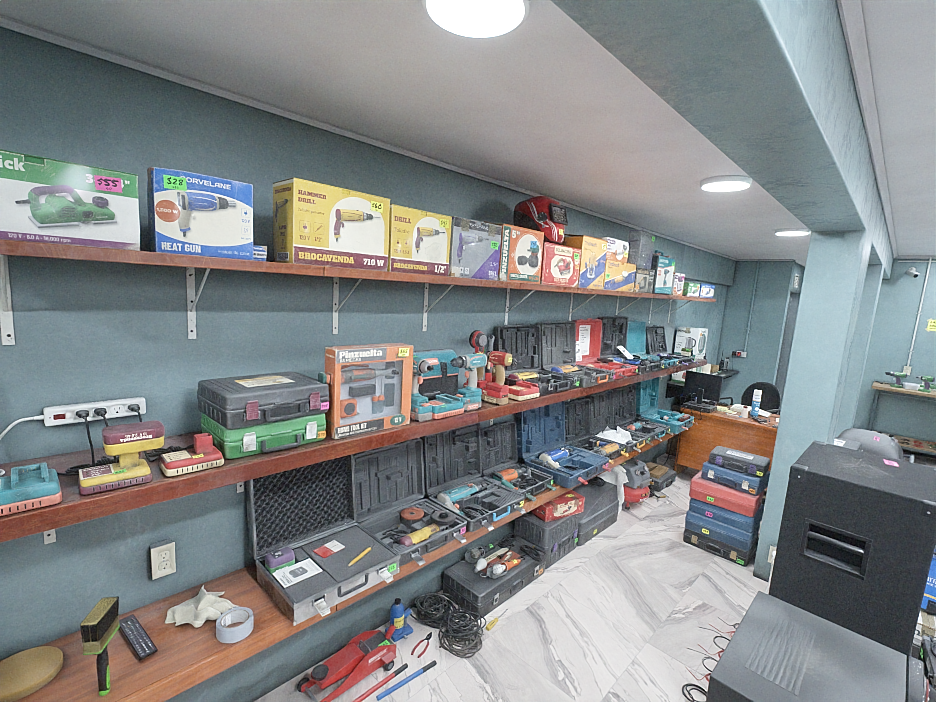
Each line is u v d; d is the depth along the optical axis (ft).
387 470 7.341
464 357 6.839
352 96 4.975
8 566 4.344
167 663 4.483
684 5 2.354
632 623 8.427
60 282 4.310
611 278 9.601
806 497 4.471
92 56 4.237
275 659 6.567
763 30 2.525
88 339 4.521
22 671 4.202
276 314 5.834
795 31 2.838
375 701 6.538
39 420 4.348
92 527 4.773
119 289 4.639
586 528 10.932
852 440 11.540
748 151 4.533
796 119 3.690
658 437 12.692
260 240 5.558
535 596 9.004
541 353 9.865
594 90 4.459
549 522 9.975
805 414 9.274
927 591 7.627
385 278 5.396
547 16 3.310
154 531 5.197
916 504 3.916
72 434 4.541
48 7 3.603
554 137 5.882
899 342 19.885
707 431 14.623
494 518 7.484
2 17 3.760
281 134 5.550
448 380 7.279
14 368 4.172
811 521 4.450
